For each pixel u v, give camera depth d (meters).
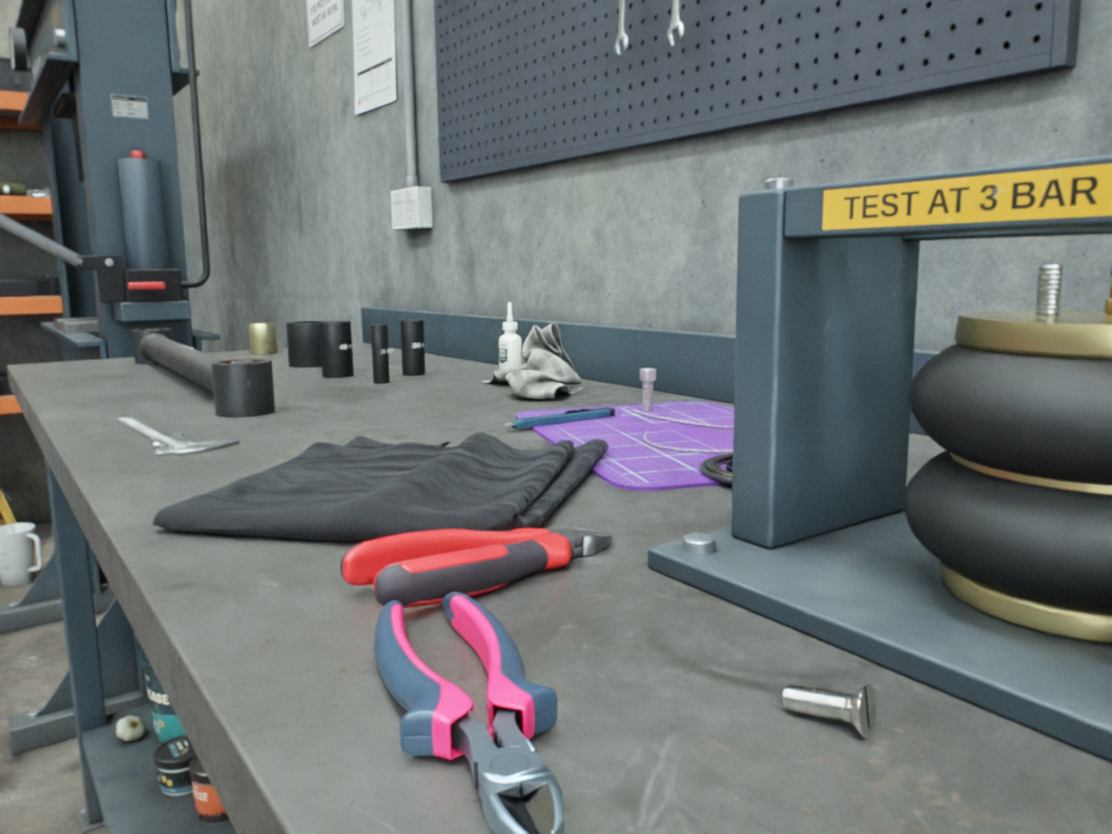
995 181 0.338
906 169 0.836
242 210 2.706
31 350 3.583
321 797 0.266
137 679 2.075
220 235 2.956
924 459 0.716
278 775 0.278
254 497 0.587
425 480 0.579
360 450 0.736
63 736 1.964
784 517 0.458
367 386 1.207
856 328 0.473
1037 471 0.336
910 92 0.802
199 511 0.535
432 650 0.368
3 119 3.386
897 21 0.805
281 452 0.774
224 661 0.360
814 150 0.921
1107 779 0.270
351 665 0.355
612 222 1.212
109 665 2.035
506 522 0.490
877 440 0.498
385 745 0.295
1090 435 0.313
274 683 0.340
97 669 1.626
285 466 0.672
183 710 0.374
